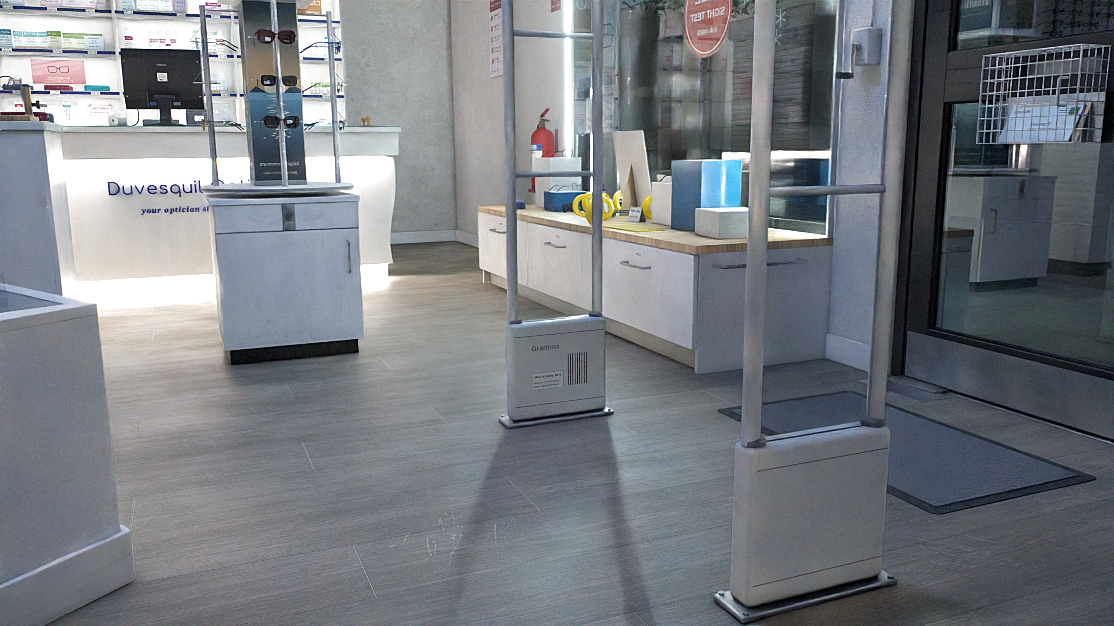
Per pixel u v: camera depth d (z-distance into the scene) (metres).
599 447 2.355
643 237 3.339
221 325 3.343
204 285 5.153
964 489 2.032
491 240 4.995
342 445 2.389
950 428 2.470
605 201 4.047
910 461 2.215
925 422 2.525
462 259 6.390
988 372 2.694
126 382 3.063
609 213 4.052
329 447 2.374
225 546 1.785
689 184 3.496
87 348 1.539
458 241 7.637
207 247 5.068
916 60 2.850
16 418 1.435
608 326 3.820
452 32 7.348
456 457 2.288
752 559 1.481
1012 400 2.623
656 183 3.856
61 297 1.614
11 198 3.020
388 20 7.167
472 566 1.690
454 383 3.011
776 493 1.475
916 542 1.775
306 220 3.283
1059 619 1.483
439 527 1.866
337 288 3.371
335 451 2.342
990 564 1.679
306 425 2.566
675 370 3.159
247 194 3.532
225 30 6.697
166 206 4.948
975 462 2.204
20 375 1.436
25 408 1.447
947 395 2.813
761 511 1.469
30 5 6.183
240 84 6.802
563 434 2.464
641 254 3.363
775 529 1.488
